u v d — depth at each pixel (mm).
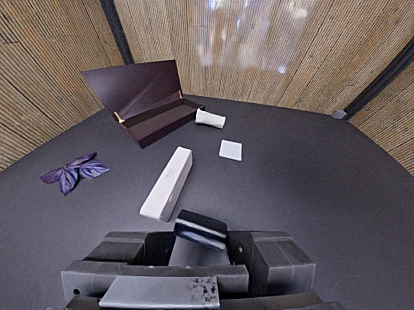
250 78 522
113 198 225
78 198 220
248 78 524
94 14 377
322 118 527
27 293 127
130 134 315
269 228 201
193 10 387
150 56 532
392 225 205
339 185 269
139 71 346
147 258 59
